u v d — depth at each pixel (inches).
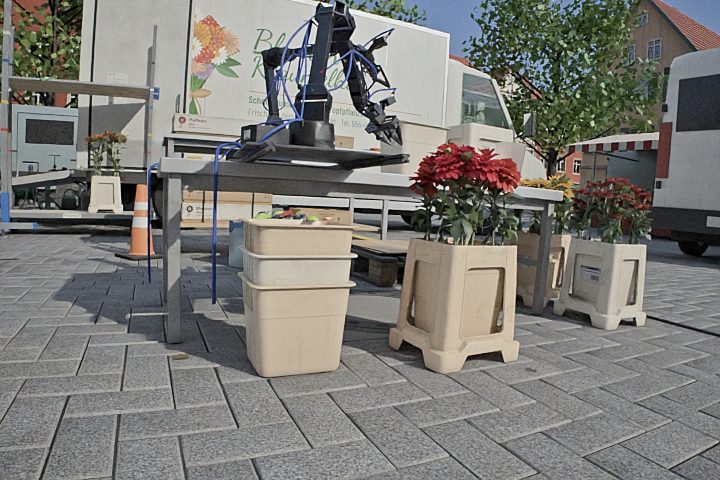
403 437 32.93
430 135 71.89
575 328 66.56
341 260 43.07
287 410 36.67
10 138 149.94
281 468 28.01
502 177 47.25
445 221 47.79
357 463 29.19
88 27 159.98
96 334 51.08
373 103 60.44
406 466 29.41
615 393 41.99
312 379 42.94
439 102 234.37
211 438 30.96
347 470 28.31
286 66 198.53
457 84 241.22
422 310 51.54
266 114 198.36
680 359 52.43
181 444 30.08
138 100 169.94
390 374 45.41
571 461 29.89
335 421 34.93
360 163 50.12
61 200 304.49
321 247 42.12
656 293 100.30
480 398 40.42
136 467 26.53
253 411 35.66
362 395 40.07
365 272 102.27
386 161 42.97
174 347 48.97
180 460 27.94
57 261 97.38
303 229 41.03
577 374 46.95
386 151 73.53
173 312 49.47
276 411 35.99
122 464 26.64
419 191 48.25
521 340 59.09
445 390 42.00
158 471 26.40
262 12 190.02
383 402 38.85
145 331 53.67
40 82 138.87
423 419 35.99
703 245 229.39
